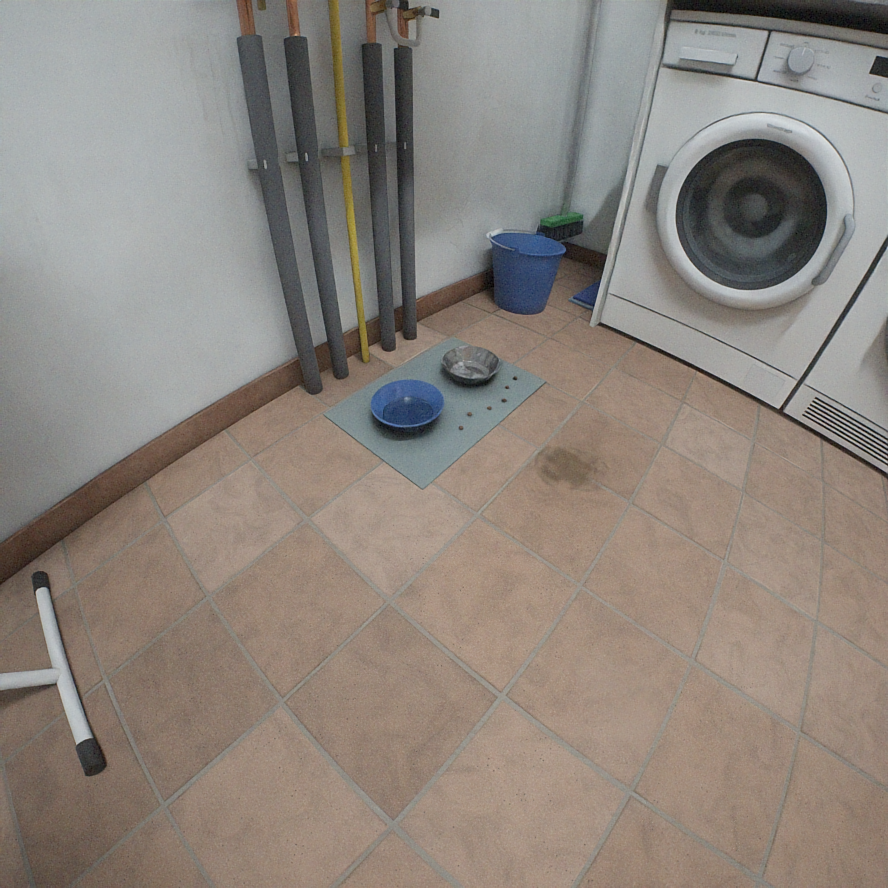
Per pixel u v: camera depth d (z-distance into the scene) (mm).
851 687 390
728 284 763
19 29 217
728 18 457
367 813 337
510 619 511
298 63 428
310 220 621
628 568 563
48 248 368
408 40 484
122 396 561
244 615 497
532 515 635
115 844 271
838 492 668
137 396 585
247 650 463
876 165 439
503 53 755
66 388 475
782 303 694
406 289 907
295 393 855
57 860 242
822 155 476
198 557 556
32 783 290
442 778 368
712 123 605
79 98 301
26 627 430
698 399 881
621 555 580
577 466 712
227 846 294
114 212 415
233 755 366
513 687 445
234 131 479
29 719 342
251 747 376
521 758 384
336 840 313
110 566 527
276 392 831
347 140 576
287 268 630
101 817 286
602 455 736
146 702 393
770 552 570
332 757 379
